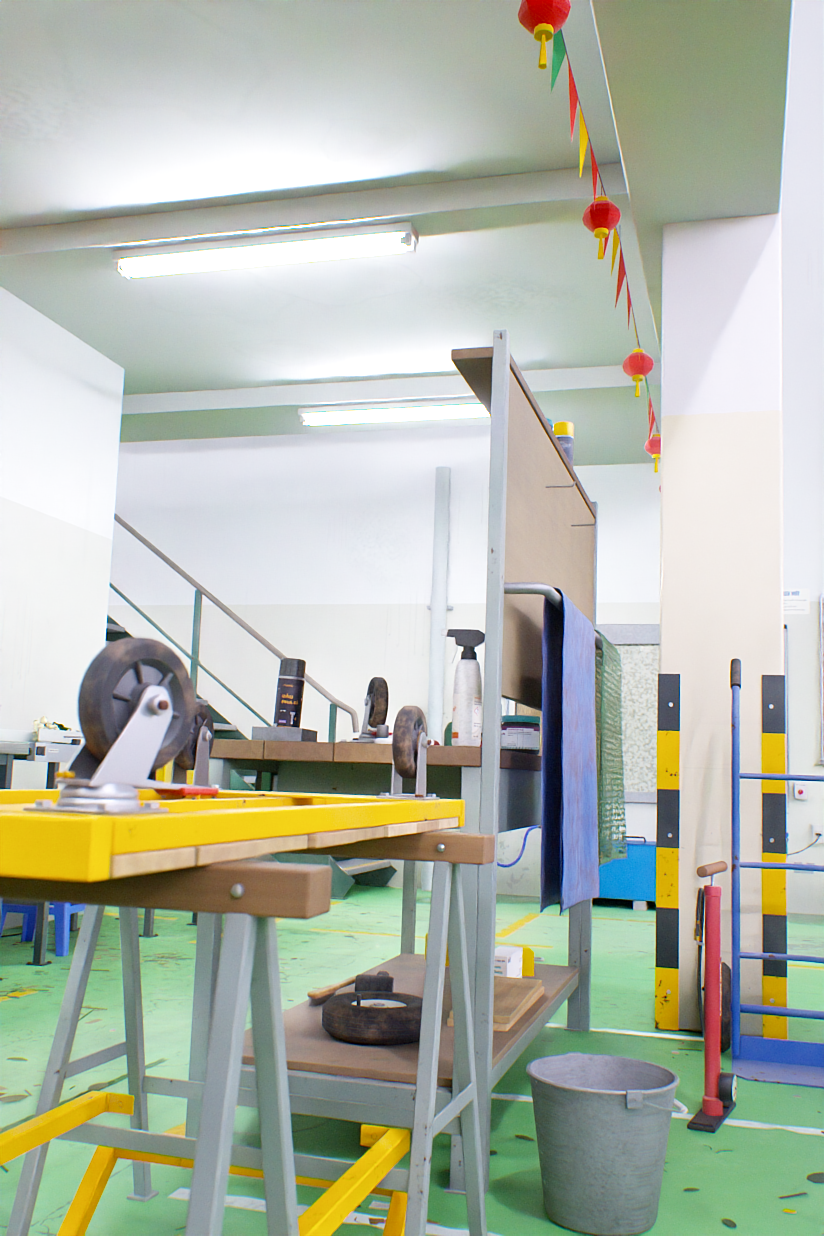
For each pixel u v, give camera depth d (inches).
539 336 229.48
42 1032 135.07
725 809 150.32
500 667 93.48
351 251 177.86
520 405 103.33
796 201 316.65
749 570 153.54
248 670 342.23
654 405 269.00
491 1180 91.08
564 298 210.89
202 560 351.20
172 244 184.02
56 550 231.94
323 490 343.43
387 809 65.15
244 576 346.67
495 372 96.08
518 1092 116.77
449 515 331.70
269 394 264.91
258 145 162.78
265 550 345.94
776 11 117.48
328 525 341.48
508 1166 94.50
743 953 134.43
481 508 329.37
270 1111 45.49
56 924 189.14
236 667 343.41
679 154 144.88
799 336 311.55
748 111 135.09
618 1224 80.50
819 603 300.97
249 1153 68.71
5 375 216.00
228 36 138.72
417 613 330.37
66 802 39.70
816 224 314.33
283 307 219.66
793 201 316.88
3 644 215.29
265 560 345.50
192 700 43.82
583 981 146.95
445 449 334.71
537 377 248.01
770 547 153.20
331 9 133.11
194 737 82.55
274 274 205.13
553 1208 82.62
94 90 150.88
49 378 229.69
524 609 105.06
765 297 157.81
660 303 190.18
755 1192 90.54
